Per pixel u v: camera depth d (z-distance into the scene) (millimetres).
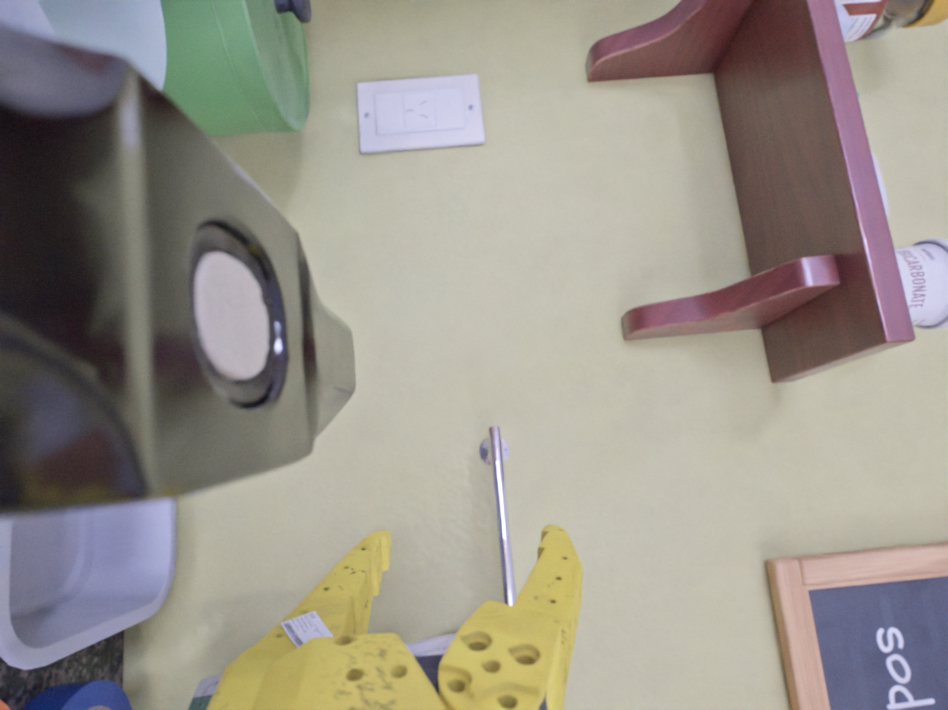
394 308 527
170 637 472
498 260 536
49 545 393
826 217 418
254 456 72
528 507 494
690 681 468
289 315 92
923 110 569
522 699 107
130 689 464
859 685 456
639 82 573
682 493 497
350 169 553
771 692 467
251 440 72
